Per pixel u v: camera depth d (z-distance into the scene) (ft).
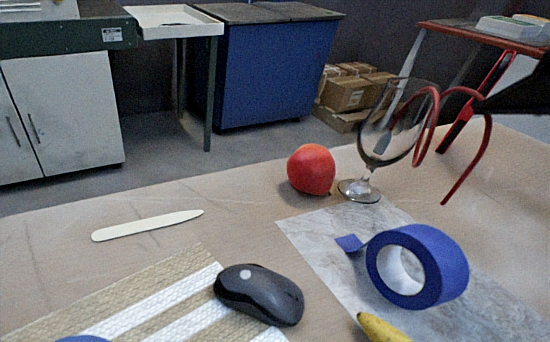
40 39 4.279
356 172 1.695
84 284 1.120
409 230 0.976
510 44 4.372
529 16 4.949
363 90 7.839
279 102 7.390
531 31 4.576
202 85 7.641
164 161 6.750
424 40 5.557
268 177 1.637
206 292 1.093
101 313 1.023
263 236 1.318
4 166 5.353
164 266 1.173
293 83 7.150
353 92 7.735
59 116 5.112
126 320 1.007
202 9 6.441
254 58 6.353
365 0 8.526
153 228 1.324
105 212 1.406
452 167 1.759
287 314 0.960
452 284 0.891
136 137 7.507
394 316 1.049
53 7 4.088
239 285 0.988
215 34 5.266
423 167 1.752
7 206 5.563
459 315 1.058
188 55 7.807
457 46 7.237
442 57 7.580
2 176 5.465
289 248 1.271
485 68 6.854
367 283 1.148
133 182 6.168
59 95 4.883
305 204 1.481
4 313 1.027
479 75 6.985
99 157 5.933
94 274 1.154
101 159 5.980
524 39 4.524
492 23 4.785
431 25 5.239
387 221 1.403
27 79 4.561
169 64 7.792
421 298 0.955
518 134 2.087
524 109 0.902
